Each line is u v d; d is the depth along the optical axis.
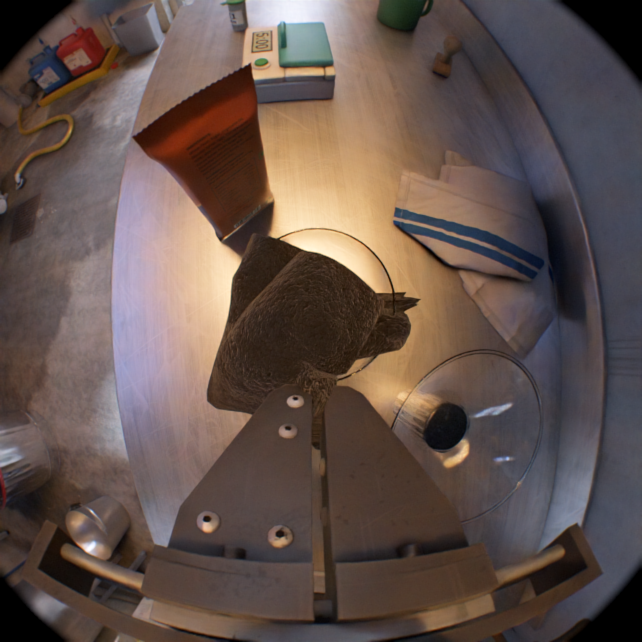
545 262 0.310
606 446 0.227
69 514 0.851
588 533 0.214
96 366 1.153
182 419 0.295
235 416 0.298
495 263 0.299
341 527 0.060
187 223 0.309
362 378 0.306
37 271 1.162
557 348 0.320
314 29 0.272
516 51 0.247
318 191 0.318
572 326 0.294
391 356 0.309
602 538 0.185
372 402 0.305
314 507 0.295
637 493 0.156
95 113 1.238
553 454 0.310
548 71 0.213
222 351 0.122
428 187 0.323
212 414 0.297
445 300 0.316
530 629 0.232
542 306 0.293
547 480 0.308
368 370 0.307
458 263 0.304
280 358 0.115
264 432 0.089
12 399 1.102
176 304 0.303
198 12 0.339
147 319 0.300
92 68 1.188
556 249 0.308
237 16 0.297
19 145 1.201
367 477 0.074
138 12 0.978
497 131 0.339
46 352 1.139
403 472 0.076
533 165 0.311
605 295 0.241
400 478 0.074
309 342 0.112
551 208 0.300
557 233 0.300
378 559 0.051
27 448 0.871
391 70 0.338
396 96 0.334
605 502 0.204
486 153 0.334
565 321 0.307
